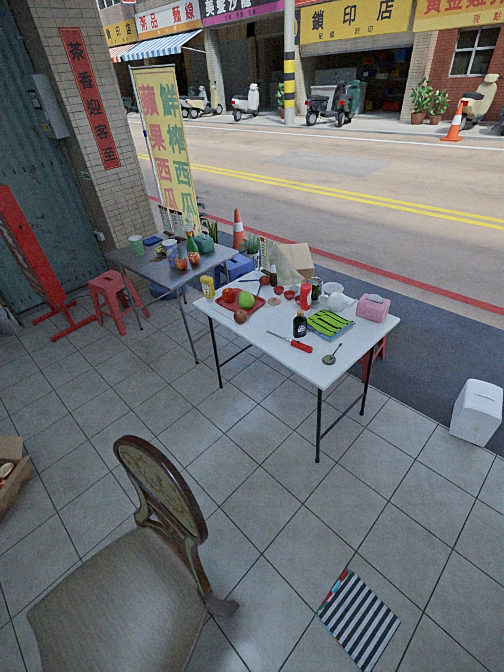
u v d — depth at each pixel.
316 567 1.419
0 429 2.115
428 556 1.420
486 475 1.669
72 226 3.123
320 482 1.703
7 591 1.434
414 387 2.132
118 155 2.688
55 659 0.884
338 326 1.514
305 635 1.254
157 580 0.996
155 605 0.947
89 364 2.534
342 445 1.853
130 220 2.987
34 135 2.639
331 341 1.456
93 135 2.503
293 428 1.962
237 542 1.515
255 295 1.766
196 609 0.966
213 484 1.734
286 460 1.808
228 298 1.724
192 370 2.401
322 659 1.201
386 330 1.498
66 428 2.083
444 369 2.232
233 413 2.078
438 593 1.322
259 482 1.724
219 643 1.255
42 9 2.032
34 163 2.720
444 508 1.563
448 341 2.439
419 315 2.701
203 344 2.618
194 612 0.959
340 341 1.462
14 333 2.887
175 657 0.887
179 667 0.888
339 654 1.208
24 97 2.512
